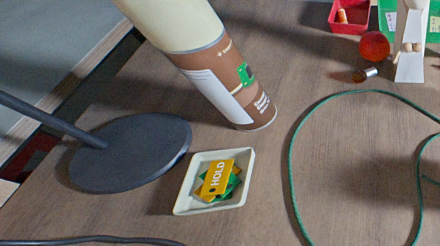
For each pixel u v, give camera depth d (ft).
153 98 1.116
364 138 1.154
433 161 1.136
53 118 0.789
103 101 1.073
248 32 1.459
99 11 1.383
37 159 3.032
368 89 1.314
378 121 1.222
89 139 0.886
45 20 1.289
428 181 1.075
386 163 1.096
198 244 0.825
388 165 1.092
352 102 1.267
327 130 1.150
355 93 1.305
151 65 1.220
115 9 1.411
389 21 1.722
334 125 1.172
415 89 1.385
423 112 1.297
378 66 1.451
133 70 1.188
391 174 1.069
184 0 0.643
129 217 0.841
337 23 1.495
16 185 0.845
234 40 1.404
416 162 1.107
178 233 0.835
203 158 0.980
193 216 0.870
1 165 0.998
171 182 0.924
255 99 0.992
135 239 0.795
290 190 0.955
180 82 1.187
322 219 0.925
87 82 3.742
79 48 1.217
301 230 0.881
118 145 0.947
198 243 0.827
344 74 1.374
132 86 1.137
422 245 0.923
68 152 0.933
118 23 1.351
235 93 0.905
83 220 0.818
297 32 1.523
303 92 1.259
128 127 0.997
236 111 0.967
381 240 0.912
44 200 0.834
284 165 1.024
